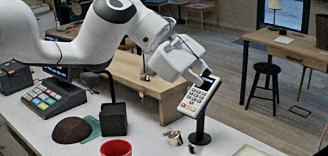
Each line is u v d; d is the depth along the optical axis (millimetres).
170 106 1214
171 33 5560
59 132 1256
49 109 1450
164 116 1219
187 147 1111
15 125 1451
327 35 2120
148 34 657
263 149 1030
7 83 1731
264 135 2594
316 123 2612
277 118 2782
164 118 1224
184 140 1149
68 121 1292
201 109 1005
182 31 5603
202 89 1015
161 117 1225
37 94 1603
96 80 1201
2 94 1804
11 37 498
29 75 1786
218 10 5591
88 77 1180
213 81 999
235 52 4377
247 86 3408
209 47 4675
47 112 1437
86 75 1190
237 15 5276
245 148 1041
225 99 3220
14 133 1685
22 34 508
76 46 682
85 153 1178
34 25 523
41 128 1386
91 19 616
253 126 2733
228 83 3530
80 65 692
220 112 3016
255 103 3070
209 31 5441
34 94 1605
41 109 1476
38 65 631
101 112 1219
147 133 1224
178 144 1121
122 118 1186
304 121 2670
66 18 5703
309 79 3101
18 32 500
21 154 1775
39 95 1576
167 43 635
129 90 1569
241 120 2844
